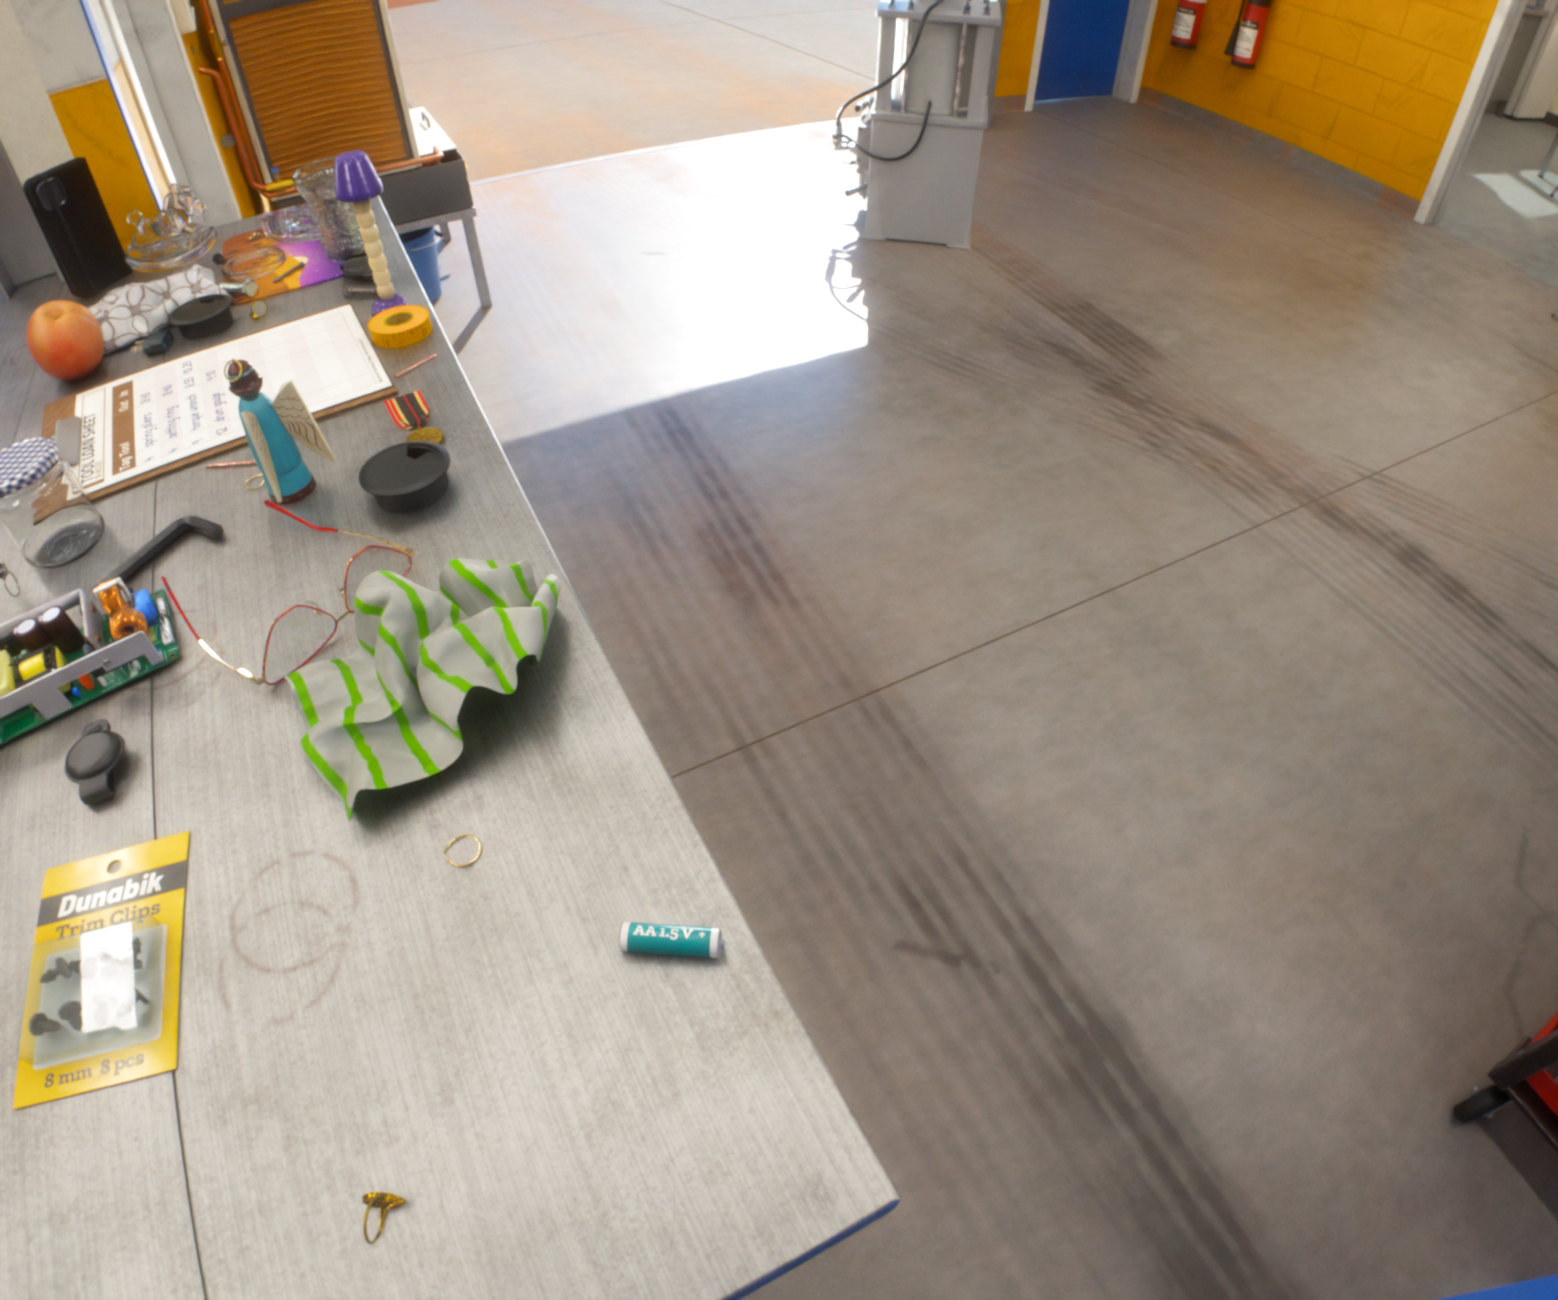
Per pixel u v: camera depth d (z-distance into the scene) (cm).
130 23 151.0
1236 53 431.2
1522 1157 114.3
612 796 47.7
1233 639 190.3
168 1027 37.9
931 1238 112.6
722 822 158.3
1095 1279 108.2
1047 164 412.4
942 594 199.1
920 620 193.4
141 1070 36.4
